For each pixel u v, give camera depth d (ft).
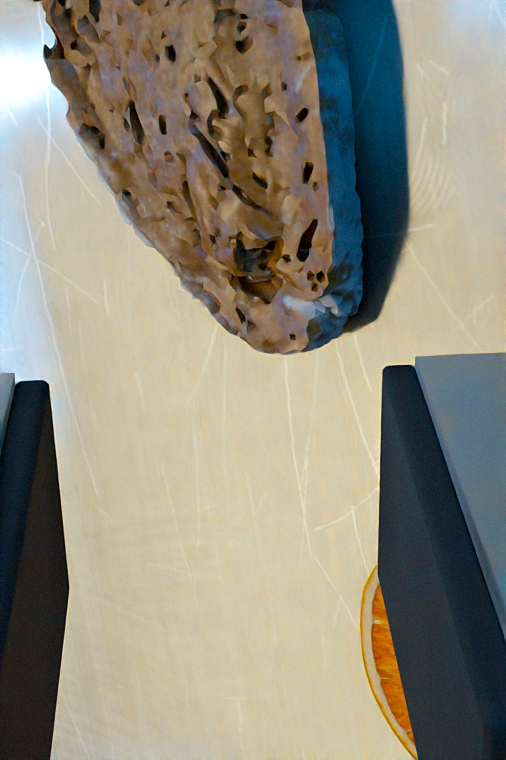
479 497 0.230
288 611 1.072
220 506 1.081
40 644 0.247
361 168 0.946
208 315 1.042
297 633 1.072
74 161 1.071
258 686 1.105
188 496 1.095
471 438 0.249
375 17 0.914
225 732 1.135
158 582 1.133
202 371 1.058
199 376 1.060
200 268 0.982
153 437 1.099
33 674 0.237
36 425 0.261
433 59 0.901
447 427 0.252
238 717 1.124
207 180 0.946
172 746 1.169
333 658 1.060
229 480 1.070
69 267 1.100
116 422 1.114
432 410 0.261
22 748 0.220
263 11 0.898
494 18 0.874
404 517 0.257
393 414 0.266
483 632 0.205
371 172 0.943
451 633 0.212
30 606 0.236
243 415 1.048
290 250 0.935
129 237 1.062
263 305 0.961
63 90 0.989
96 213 1.073
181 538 1.109
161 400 1.085
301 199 0.919
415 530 0.244
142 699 1.174
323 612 1.055
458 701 0.208
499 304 0.919
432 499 0.236
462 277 0.927
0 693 0.200
